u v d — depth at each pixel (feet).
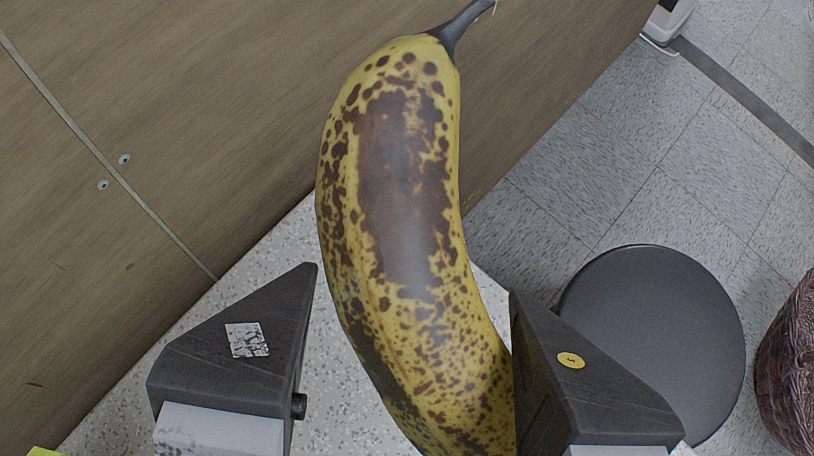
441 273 0.446
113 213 0.915
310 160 1.419
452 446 0.453
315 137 1.354
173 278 1.251
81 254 0.908
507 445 0.452
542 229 3.996
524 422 0.417
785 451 3.454
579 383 0.374
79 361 1.122
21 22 0.525
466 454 0.453
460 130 2.317
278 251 1.284
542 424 0.387
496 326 1.249
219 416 0.303
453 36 0.484
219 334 0.354
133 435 1.103
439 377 0.440
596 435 0.328
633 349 2.219
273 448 0.293
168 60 0.783
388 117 0.441
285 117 1.178
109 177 0.846
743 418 3.542
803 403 3.534
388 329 0.439
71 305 0.973
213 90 0.922
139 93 0.779
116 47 0.680
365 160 0.437
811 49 4.985
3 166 0.636
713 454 3.442
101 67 0.681
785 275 3.979
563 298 2.283
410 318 0.437
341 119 0.457
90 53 0.648
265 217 1.436
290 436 0.395
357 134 0.441
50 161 0.710
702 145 4.372
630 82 4.557
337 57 1.173
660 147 4.330
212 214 1.207
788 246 4.077
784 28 5.055
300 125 1.254
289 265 1.273
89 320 1.060
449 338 0.442
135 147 0.854
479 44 1.785
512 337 0.482
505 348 0.475
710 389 2.163
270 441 0.297
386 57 0.457
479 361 0.451
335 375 1.188
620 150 4.289
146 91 0.789
